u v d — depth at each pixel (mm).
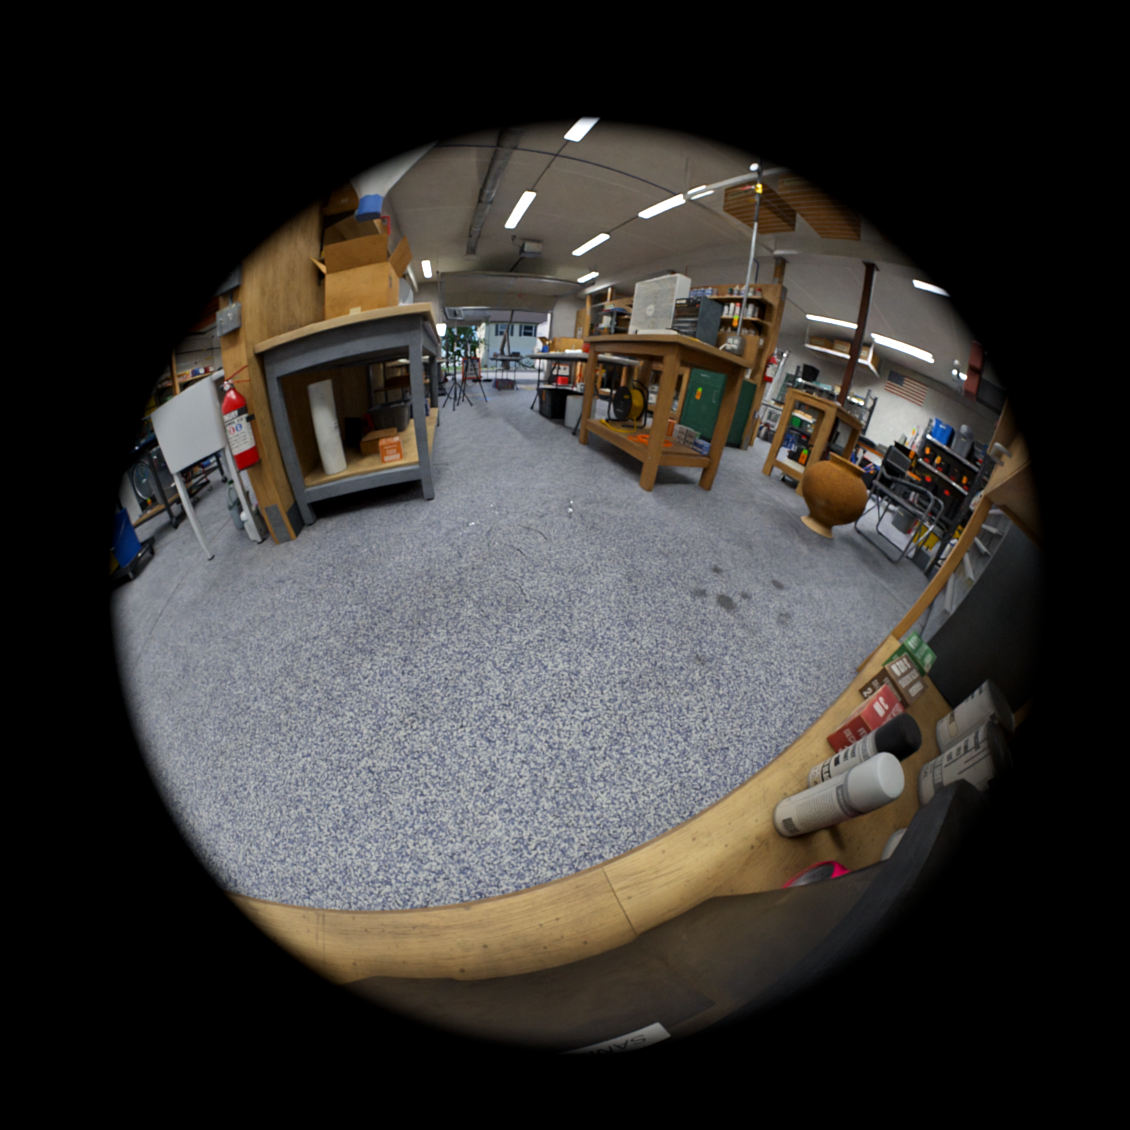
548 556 1061
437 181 891
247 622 638
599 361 2084
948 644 513
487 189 1099
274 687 521
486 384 6767
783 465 2270
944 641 529
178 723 300
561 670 718
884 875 51
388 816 399
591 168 938
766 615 943
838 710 445
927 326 1114
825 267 1459
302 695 533
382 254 539
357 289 610
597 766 547
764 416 6083
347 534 1060
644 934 187
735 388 1339
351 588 833
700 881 248
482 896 325
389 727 540
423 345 948
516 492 1441
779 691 707
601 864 305
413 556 989
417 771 483
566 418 2717
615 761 558
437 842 386
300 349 607
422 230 1844
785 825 277
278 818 302
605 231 2288
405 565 948
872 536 1873
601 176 1058
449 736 555
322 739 473
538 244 2608
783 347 5123
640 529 1278
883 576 1340
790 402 1978
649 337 1175
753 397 2794
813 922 69
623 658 763
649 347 1254
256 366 522
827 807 221
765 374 2536
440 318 4915
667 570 1073
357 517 1168
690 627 868
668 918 211
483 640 759
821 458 2126
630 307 4148
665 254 2755
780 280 1759
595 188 1277
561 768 538
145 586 546
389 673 640
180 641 475
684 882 249
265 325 472
